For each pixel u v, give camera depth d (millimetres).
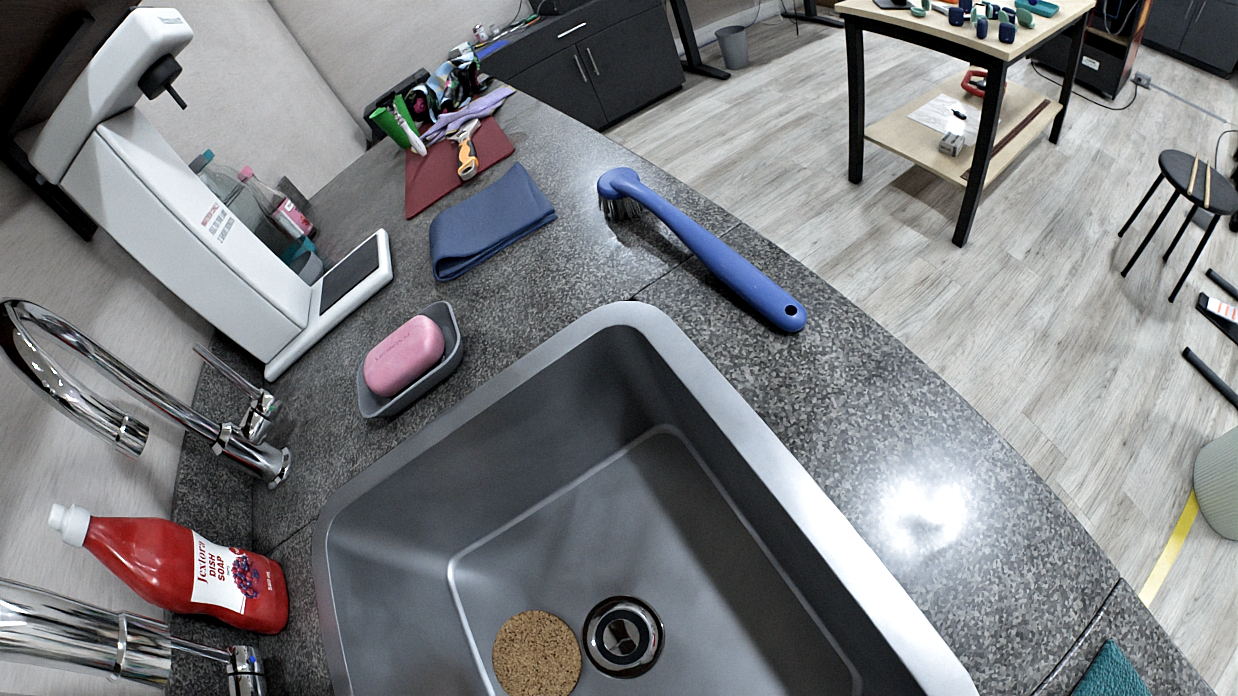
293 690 234
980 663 130
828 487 216
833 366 254
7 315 95
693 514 394
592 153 508
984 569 156
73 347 181
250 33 1068
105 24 193
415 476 343
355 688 229
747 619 321
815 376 255
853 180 1538
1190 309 661
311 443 394
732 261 305
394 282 505
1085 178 1107
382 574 349
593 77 2161
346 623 270
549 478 434
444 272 447
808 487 219
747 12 2829
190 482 306
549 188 493
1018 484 169
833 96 1951
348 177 919
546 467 419
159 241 322
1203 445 492
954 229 1259
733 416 259
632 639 340
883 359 243
